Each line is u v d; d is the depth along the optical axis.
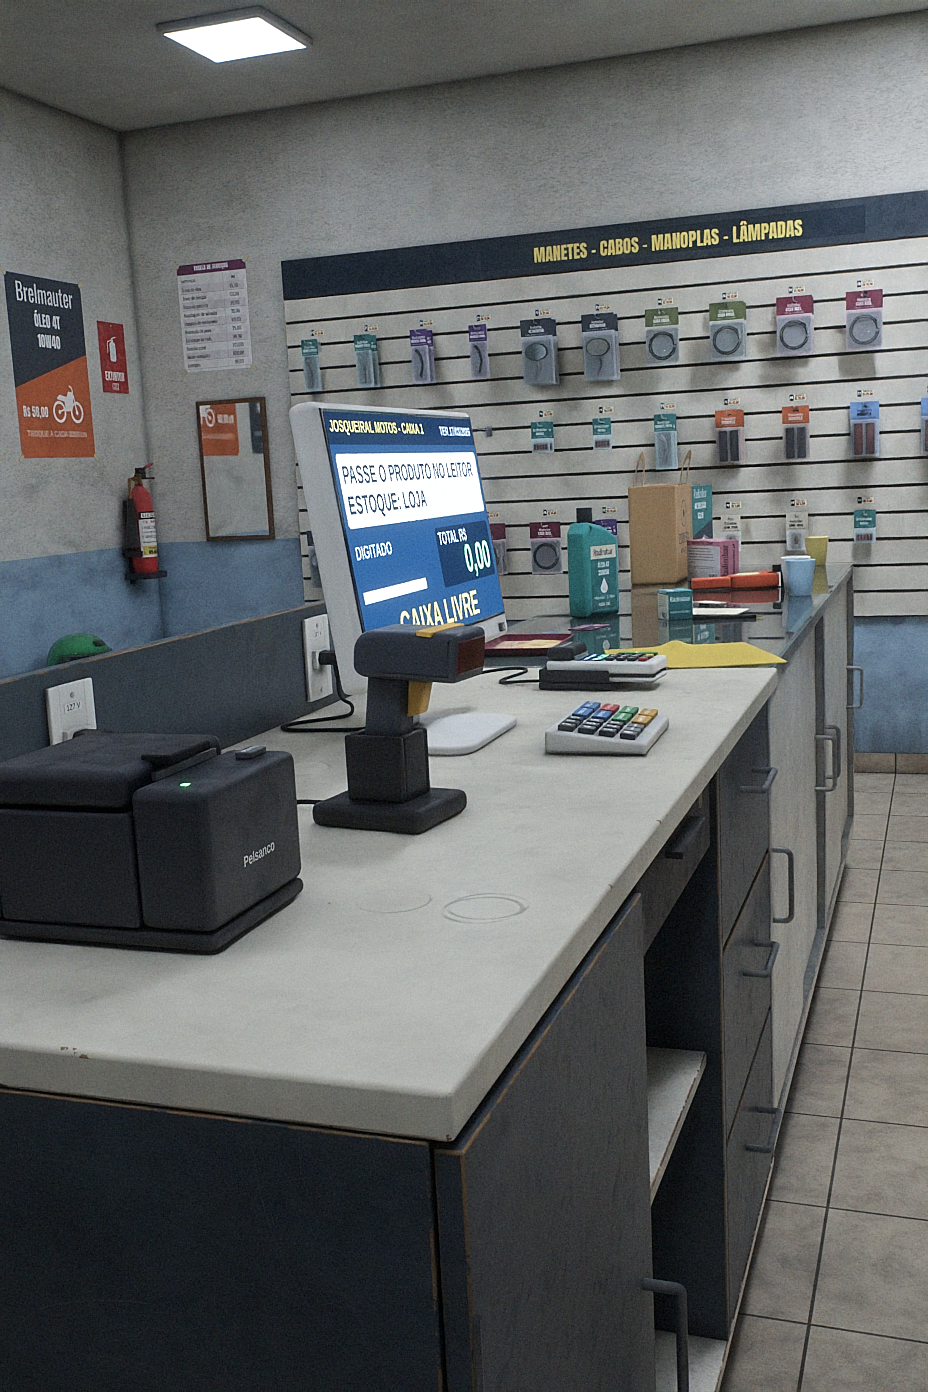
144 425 6.202
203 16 4.560
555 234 5.425
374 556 1.493
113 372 5.964
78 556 5.738
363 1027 0.815
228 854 0.962
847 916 3.737
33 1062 0.814
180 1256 0.802
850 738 4.136
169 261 6.026
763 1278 2.111
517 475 5.647
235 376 6.015
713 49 5.134
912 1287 2.070
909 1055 2.862
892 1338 1.953
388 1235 0.751
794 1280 2.102
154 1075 0.786
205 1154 0.783
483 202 5.520
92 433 5.824
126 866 0.958
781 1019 2.377
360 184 5.678
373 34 4.845
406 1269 0.751
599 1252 1.024
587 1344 0.991
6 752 1.296
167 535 6.264
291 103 5.680
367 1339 0.768
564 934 0.959
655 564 3.652
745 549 5.391
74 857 0.972
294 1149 0.762
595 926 1.021
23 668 5.401
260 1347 0.794
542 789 1.395
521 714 1.826
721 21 4.896
